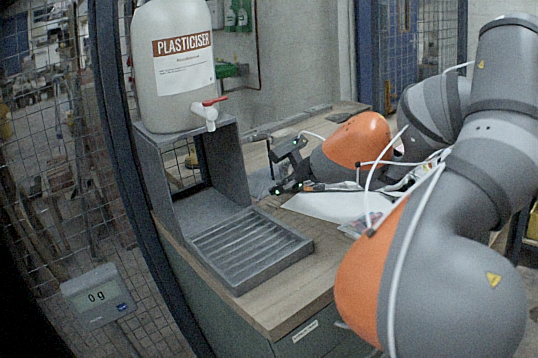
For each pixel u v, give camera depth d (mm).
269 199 997
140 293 1576
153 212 877
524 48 524
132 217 831
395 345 342
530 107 488
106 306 659
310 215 925
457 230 441
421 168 1106
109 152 760
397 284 357
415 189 473
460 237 417
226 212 911
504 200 442
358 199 1006
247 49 2731
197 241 760
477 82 547
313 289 666
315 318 653
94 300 628
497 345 318
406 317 336
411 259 373
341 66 3035
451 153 498
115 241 1980
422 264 365
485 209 448
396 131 1515
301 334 624
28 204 1457
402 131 677
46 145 3526
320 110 1741
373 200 1001
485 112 505
